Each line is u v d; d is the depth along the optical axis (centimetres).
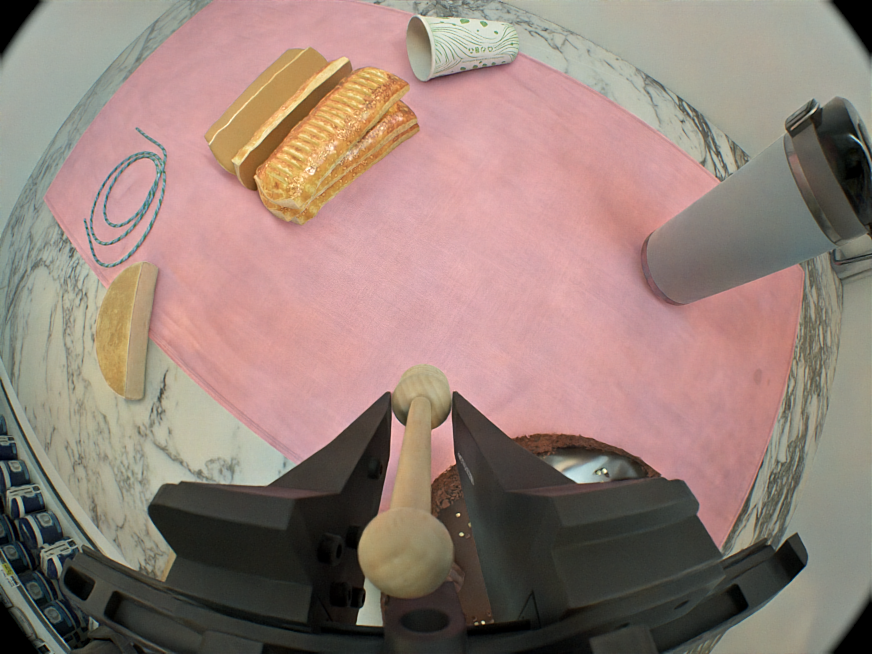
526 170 33.0
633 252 32.1
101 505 26.2
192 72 35.2
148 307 29.2
